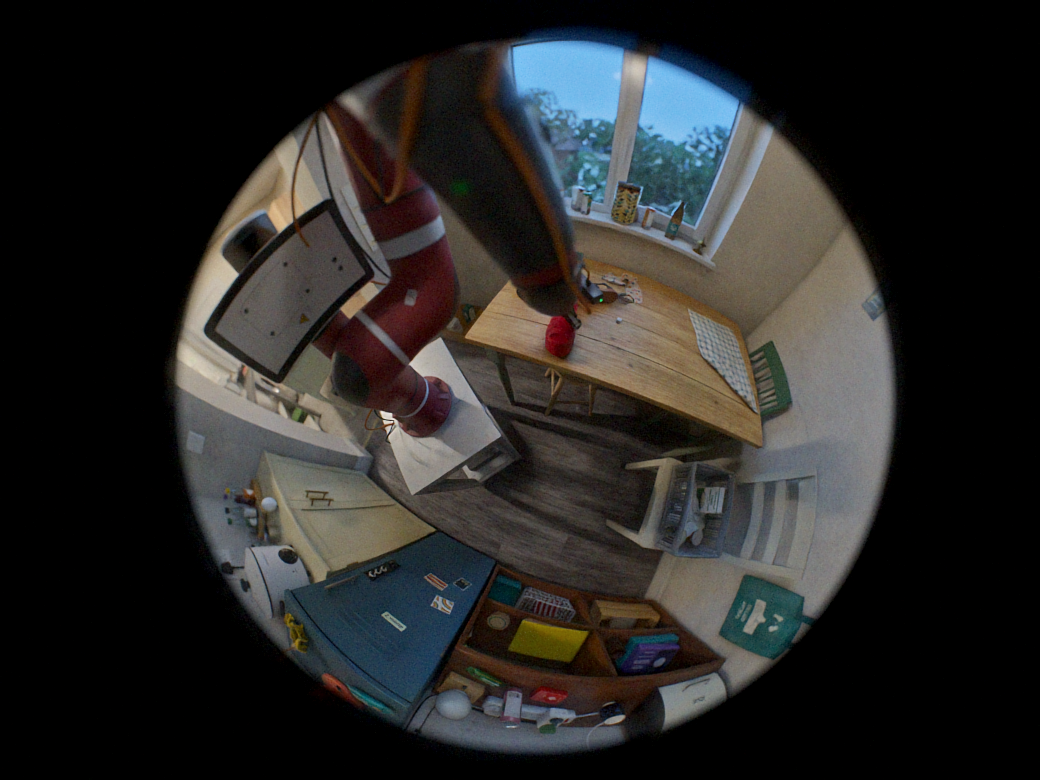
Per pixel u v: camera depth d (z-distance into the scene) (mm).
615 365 595
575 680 157
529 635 408
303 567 178
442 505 1054
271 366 119
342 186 282
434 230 186
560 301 218
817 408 255
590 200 624
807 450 271
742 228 351
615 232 715
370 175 76
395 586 345
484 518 1030
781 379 448
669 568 733
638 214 616
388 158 70
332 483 646
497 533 992
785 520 259
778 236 245
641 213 645
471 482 897
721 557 415
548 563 908
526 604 699
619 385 565
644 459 1157
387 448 1200
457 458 490
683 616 408
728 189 293
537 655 352
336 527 411
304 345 165
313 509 384
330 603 133
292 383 670
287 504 275
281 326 117
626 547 923
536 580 770
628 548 918
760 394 570
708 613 309
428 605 340
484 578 641
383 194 94
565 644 379
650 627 473
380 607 230
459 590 489
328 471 709
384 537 572
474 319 1518
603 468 1148
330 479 661
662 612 514
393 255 182
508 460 1052
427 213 159
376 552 446
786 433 402
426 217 162
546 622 453
